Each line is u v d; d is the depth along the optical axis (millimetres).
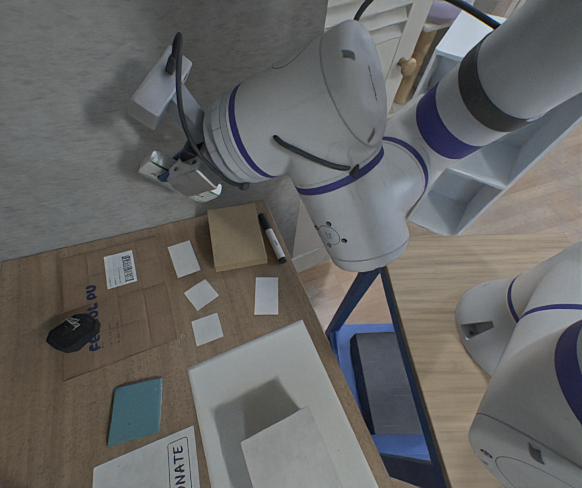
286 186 744
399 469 653
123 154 527
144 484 468
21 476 473
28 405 514
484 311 550
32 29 377
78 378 533
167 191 624
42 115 446
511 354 374
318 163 284
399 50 715
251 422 509
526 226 1760
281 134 284
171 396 523
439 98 327
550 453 283
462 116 313
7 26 370
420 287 636
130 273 625
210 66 462
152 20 401
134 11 389
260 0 423
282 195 767
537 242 708
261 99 284
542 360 305
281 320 594
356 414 523
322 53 250
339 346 1218
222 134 316
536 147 1280
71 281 612
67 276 617
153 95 312
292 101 266
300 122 270
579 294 375
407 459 627
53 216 586
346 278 1539
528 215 1800
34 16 369
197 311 596
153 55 429
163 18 402
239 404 520
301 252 1349
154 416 501
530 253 692
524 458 304
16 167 493
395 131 371
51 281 615
